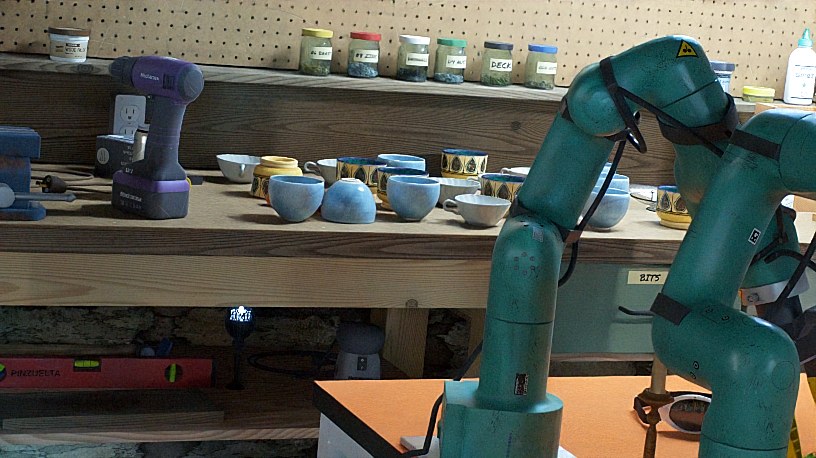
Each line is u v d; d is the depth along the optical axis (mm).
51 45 3000
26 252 2516
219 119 3207
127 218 2627
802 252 3030
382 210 2934
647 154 3565
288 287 2721
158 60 2631
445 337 3549
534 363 1968
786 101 3597
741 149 1627
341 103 3291
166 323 3324
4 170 2432
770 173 1602
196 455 3385
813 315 1896
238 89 3210
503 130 3431
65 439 2653
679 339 1595
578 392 2393
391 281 2786
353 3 3258
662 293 1640
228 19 3173
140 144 2772
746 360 1524
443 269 2817
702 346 1565
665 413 2238
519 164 3459
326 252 2692
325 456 2301
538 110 3452
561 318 2898
